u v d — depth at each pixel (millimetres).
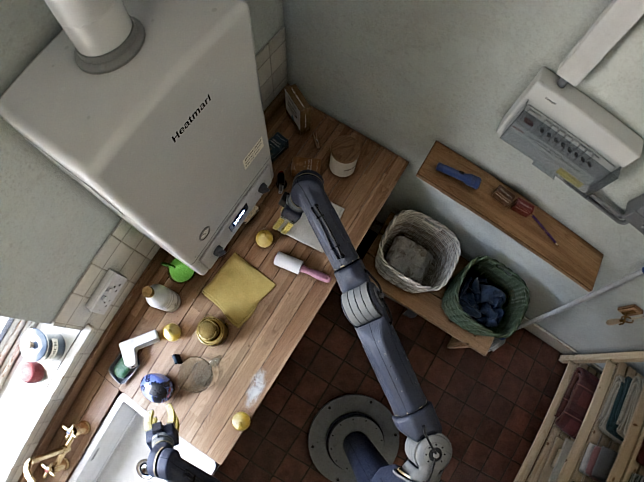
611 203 1090
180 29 554
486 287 1806
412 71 1148
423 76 1141
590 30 672
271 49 1285
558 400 2148
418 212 1775
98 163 495
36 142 507
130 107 514
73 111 508
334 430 2042
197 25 557
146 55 538
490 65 957
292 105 1481
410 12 952
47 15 514
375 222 2337
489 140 1215
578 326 1936
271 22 1188
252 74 737
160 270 1426
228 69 650
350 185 1557
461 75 1049
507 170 1286
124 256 1175
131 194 600
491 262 1788
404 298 1950
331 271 1468
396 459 2151
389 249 1953
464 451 2181
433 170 1343
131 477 1439
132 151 543
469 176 1302
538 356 2349
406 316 2362
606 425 1702
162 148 611
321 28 1190
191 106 617
